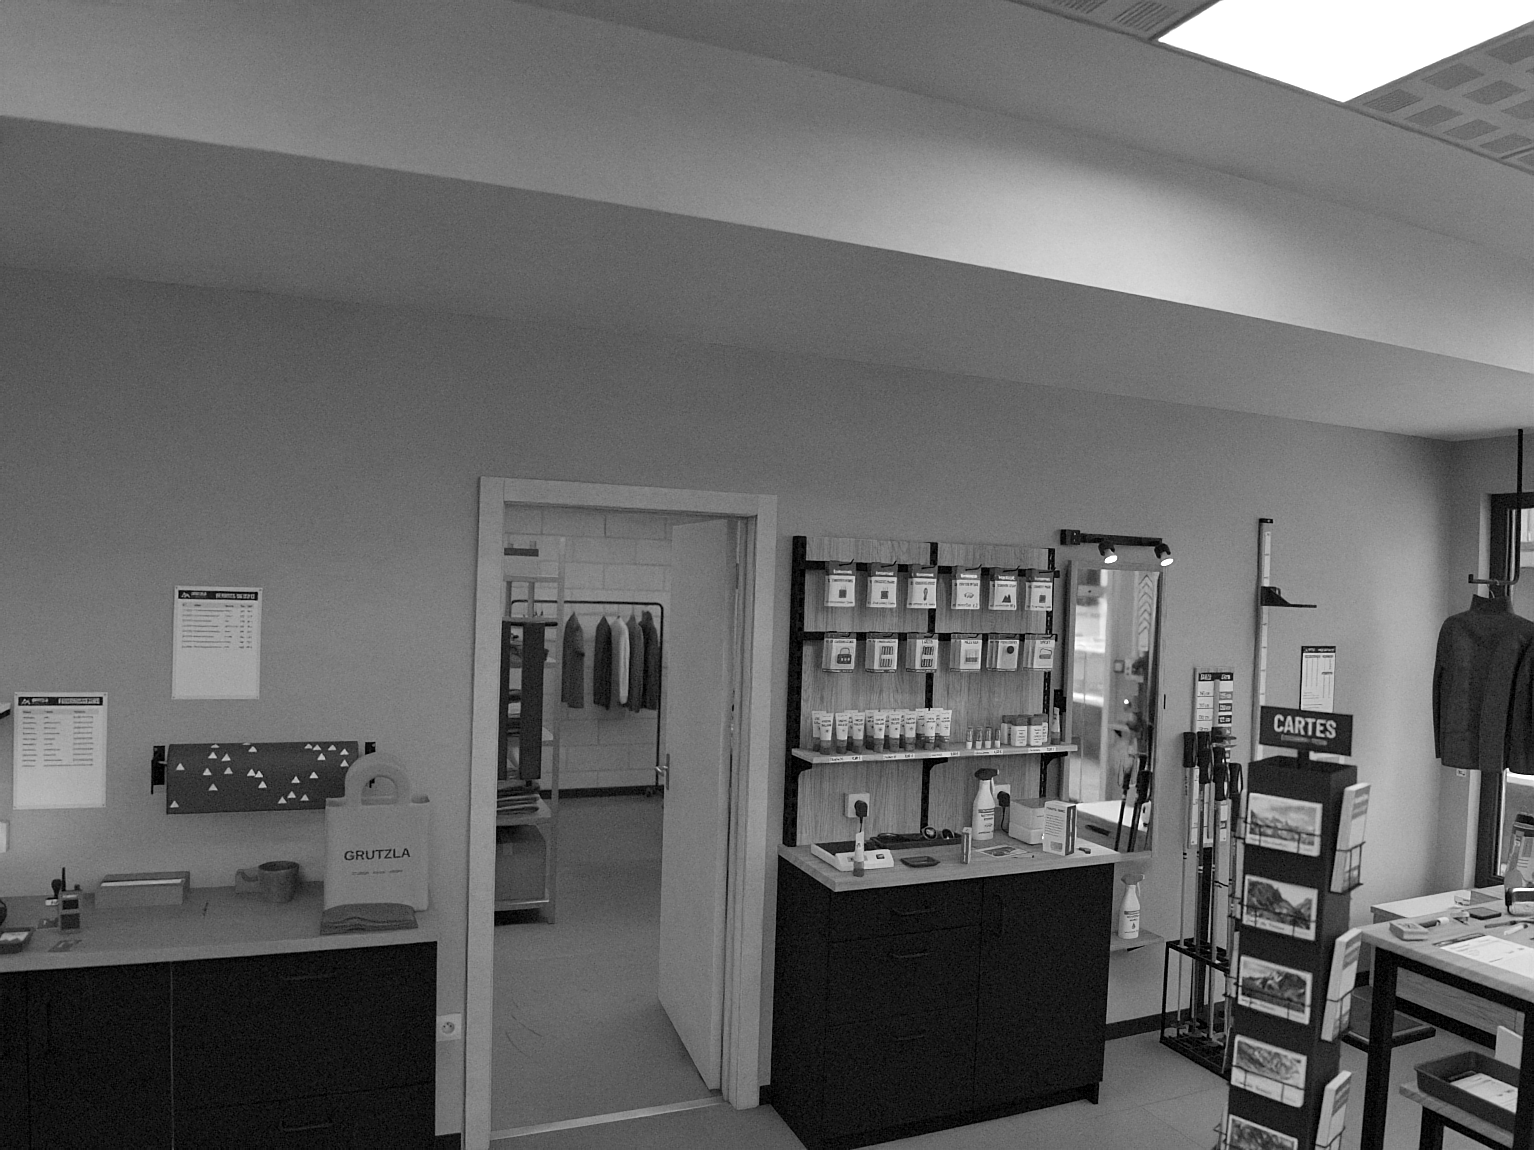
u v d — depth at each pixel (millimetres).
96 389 2755
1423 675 4824
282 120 1889
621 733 8411
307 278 2758
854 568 3490
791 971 3414
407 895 2753
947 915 3309
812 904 3282
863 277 2616
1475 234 3119
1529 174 2638
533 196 2106
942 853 3491
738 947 3514
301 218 2265
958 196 2451
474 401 3146
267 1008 2504
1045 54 2190
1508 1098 2404
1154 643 4088
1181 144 2610
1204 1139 3346
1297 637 4487
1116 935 4069
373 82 1949
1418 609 4802
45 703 2713
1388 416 4288
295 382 2951
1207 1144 3314
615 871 6287
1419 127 2417
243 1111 2482
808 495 3575
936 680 3724
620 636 7924
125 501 2787
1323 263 2929
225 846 2893
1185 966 4267
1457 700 4448
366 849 2710
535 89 2068
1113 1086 3718
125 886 2684
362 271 2682
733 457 3469
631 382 3332
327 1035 2558
